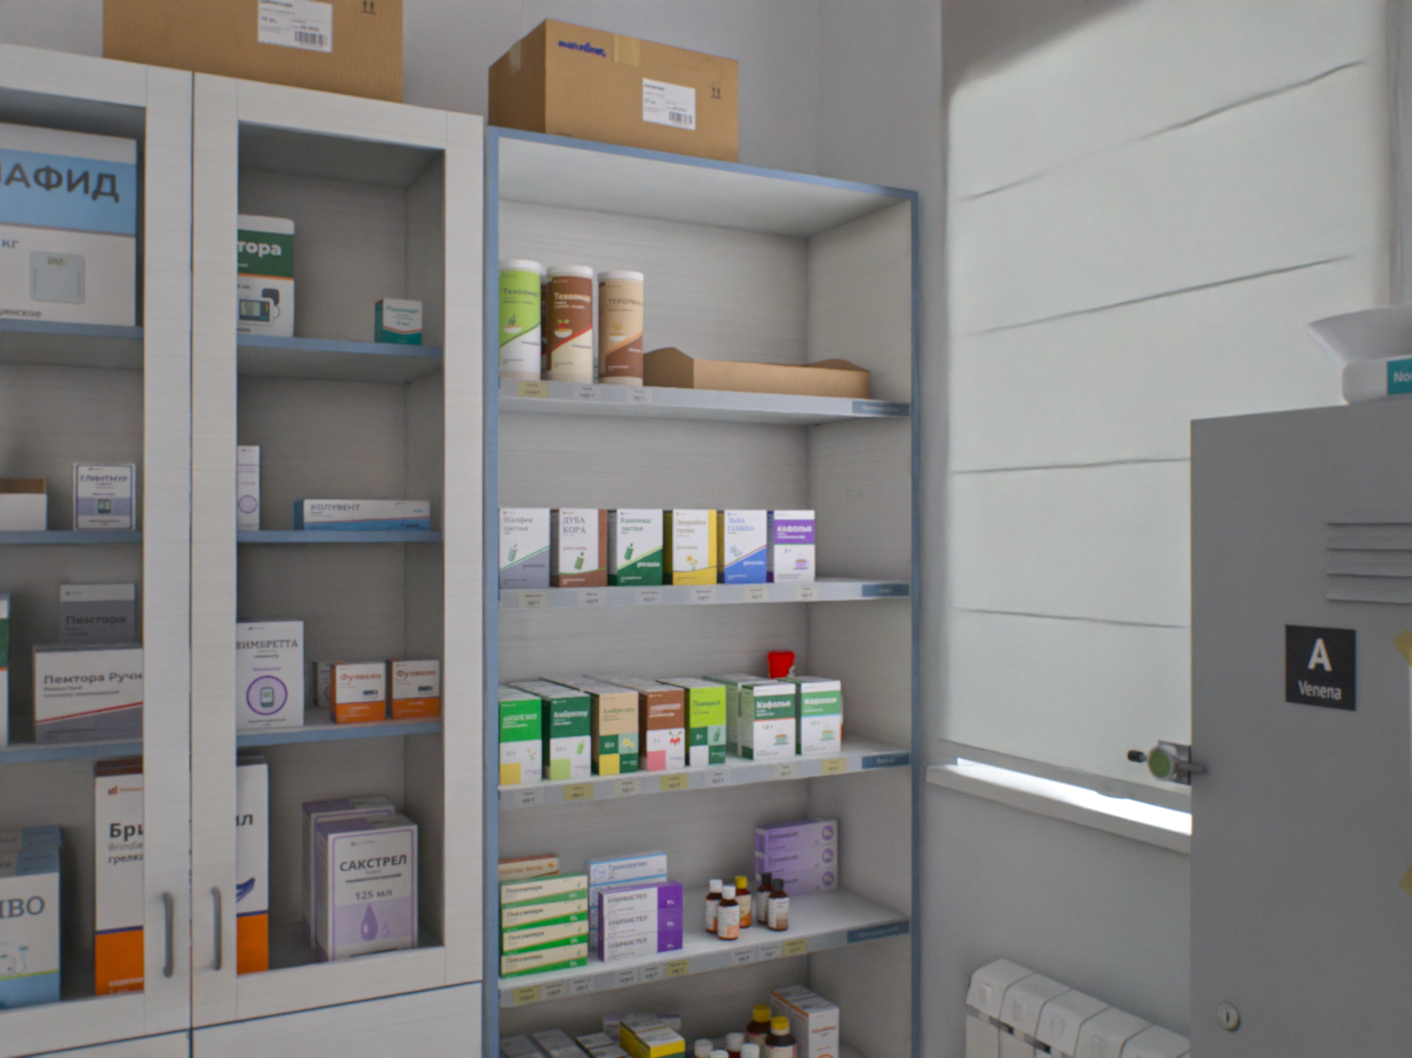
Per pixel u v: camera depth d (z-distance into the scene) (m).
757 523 2.168
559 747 1.993
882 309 2.357
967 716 2.167
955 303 2.204
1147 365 1.820
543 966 1.984
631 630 2.401
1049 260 1.999
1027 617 2.036
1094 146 1.915
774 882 2.196
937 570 2.269
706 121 2.155
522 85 2.083
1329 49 1.564
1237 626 1.191
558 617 2.333
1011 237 2.077
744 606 2.516
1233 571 1.195
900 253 2.308
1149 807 1.879
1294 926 1.134
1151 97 1.817
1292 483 1.139
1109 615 1.882
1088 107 1.926
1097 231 1.908
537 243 2.317
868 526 2.395
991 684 2.112
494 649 1.912
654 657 2.423
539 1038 2.180
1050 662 1.989
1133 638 1.839
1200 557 1.229
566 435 2.342
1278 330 1.627
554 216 2.333
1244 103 1.674
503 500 2.285
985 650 2.126
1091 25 1.921
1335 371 1.554
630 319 2.060
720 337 2.494
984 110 2.139
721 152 2.170
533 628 2.310
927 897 2.291
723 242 2.498
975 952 2.173
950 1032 2.231
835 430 2.495
